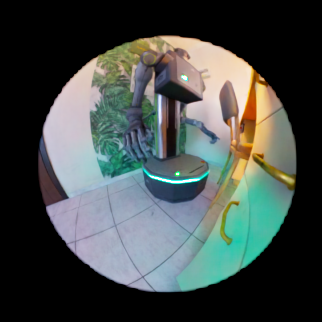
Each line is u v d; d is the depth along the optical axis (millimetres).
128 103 586
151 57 150
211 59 408
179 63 205
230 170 310
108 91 396
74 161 390
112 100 467
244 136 468
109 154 640
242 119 451
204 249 147
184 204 504
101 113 452
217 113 869
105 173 653
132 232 296
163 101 452
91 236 189
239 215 107
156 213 435
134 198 547
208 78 671
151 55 139
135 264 139
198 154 1368
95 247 146
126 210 432
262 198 57
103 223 297
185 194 442
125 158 780
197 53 441
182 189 419
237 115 211
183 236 289
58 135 216
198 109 1064
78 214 271
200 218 383
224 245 77
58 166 264
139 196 573
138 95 390
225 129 874
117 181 747
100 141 539
